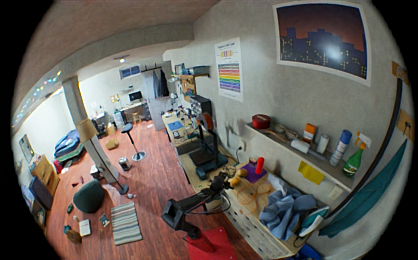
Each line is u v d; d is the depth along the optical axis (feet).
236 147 4.810
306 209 1.890
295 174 2.535
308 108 1.916
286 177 2.832
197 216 4.597
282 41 1.856
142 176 6.819
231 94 4.055
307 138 1.890
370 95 0.713
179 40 4.755
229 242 3.367
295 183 2.565
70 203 3.366
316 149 1.746
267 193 2.663
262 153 3.531
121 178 6.524
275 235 1.583
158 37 4.255
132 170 7.265
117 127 13.377
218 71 4.271
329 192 1.599
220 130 5.622
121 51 3.709
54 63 1.588
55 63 1.664
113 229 3.265
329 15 0.765
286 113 2.433
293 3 1.174
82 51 2.599
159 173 7.086
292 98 2.185
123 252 2.360
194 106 6.469
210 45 4.118
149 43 4.189
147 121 14.792
